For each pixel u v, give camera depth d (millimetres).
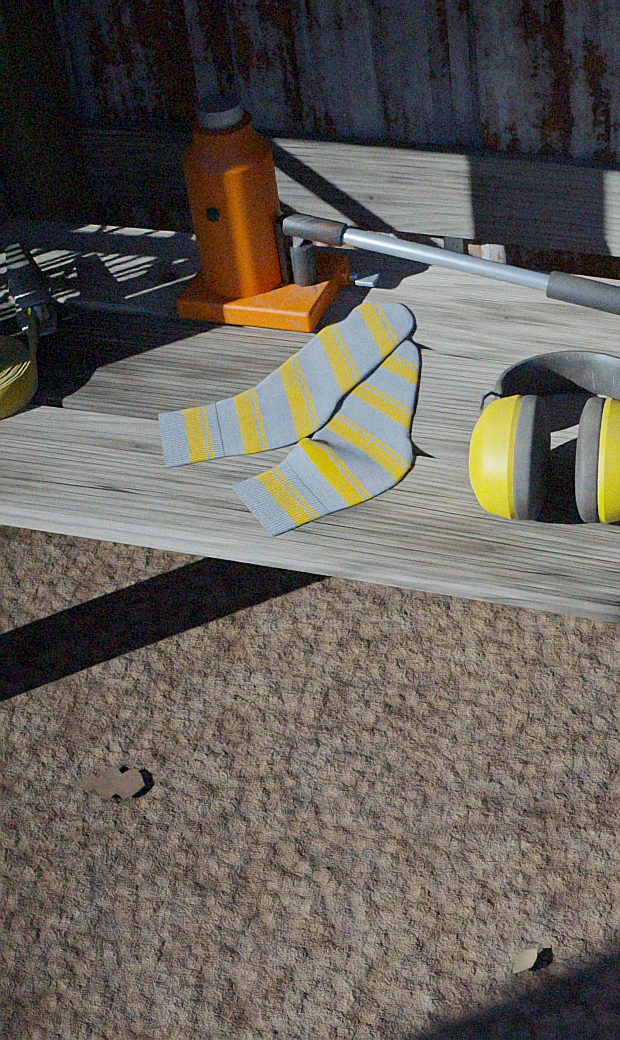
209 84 1545
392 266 1455
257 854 1417
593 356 1307
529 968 1342
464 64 1481
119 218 1669
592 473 1163
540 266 1600
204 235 1355
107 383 1351
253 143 1317
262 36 1484
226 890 1392
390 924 1370
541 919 1373
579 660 1564
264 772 1477
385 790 1463
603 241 1540
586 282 1343
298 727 1513
